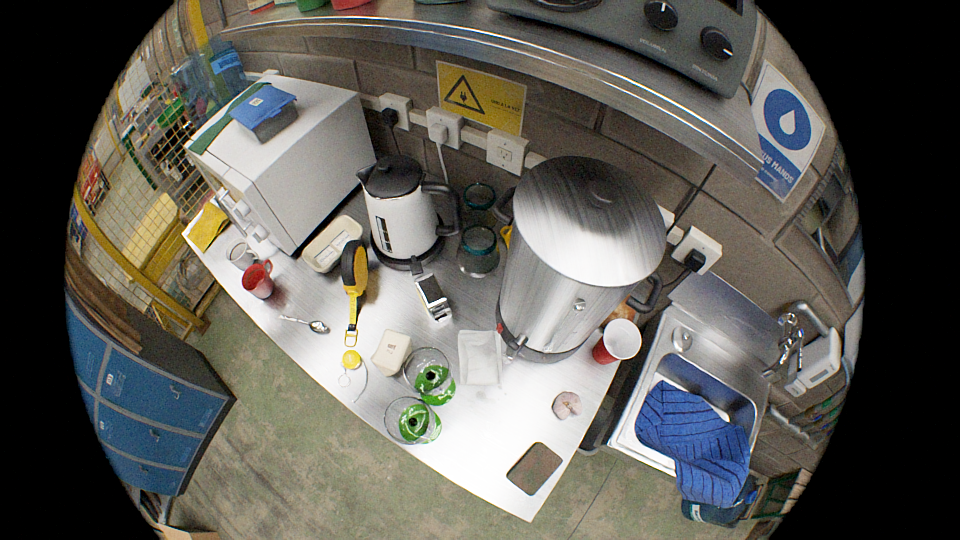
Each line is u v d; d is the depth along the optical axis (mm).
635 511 1195
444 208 865
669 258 658
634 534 1132
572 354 660
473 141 704
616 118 488
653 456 610
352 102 703
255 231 707
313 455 1361
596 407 631
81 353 418
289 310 739
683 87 228
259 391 1496
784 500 840
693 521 1102
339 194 846
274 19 366
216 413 1307
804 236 358
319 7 357
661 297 762
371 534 1189
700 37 180
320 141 689
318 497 1262
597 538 1149
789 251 407
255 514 1172
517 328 580
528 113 591
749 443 581
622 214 375
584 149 583
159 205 1290
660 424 748
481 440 610
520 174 699
